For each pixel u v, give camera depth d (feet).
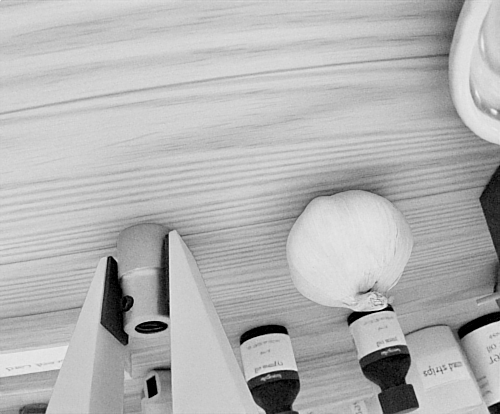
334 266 0.507
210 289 0.743
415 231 0.716
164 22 0.347
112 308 0.514
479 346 1.191
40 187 0.471
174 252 0.524
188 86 0.404
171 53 0.372
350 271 0.505
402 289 0.914
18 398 1.067
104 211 0.526
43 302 0.678
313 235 0.513
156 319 0.499
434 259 0.823
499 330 1.181
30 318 0.700
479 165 0.597
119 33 0.347
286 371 0.866
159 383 0.979
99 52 0.357
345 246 0.500
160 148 0.461
